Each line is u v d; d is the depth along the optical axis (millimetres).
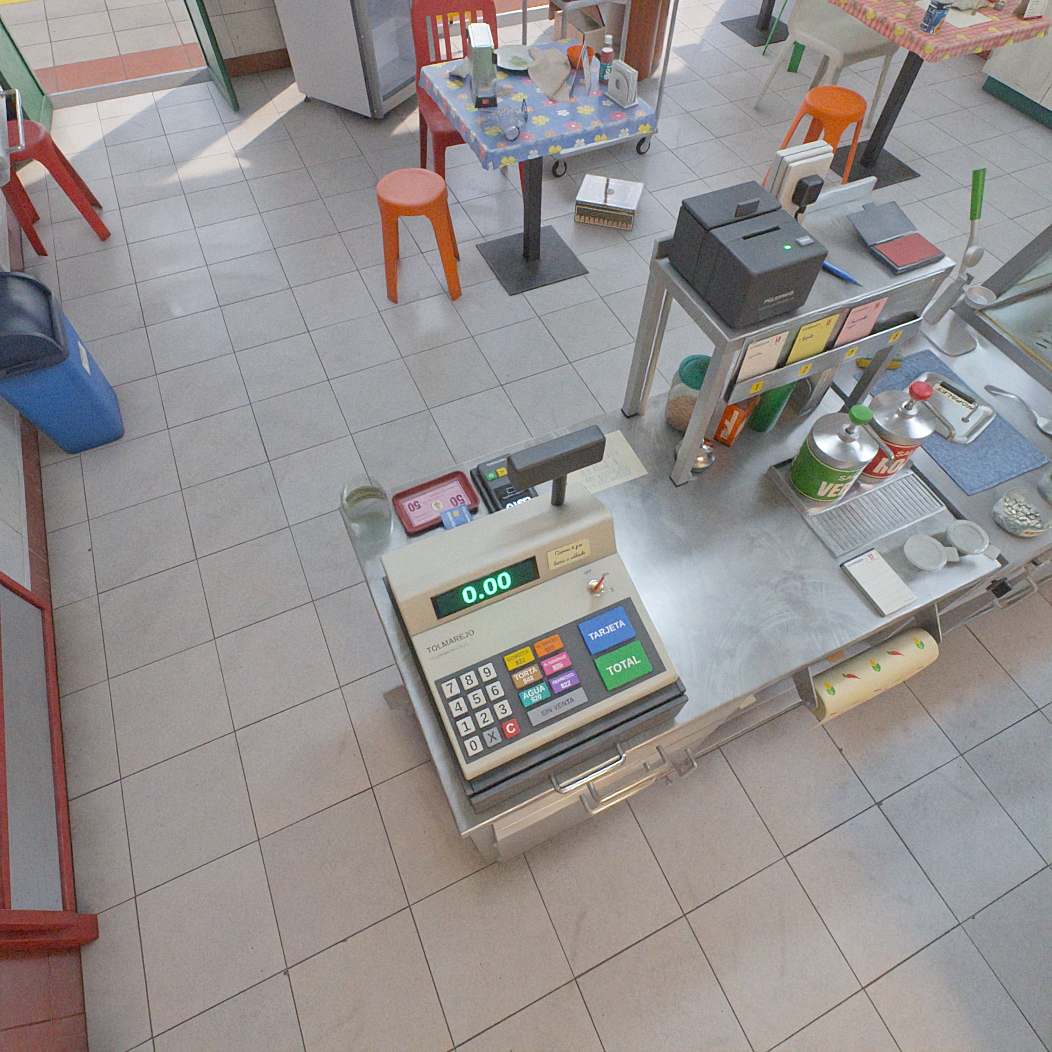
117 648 2049
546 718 897
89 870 1719
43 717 1717
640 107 2423
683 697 958
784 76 4162
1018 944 1660
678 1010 1578
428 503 1248
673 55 4303
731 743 1919
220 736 1910
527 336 2838
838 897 1711
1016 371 1468
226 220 3258
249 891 1699
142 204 3320
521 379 2700
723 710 1124
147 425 2538
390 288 2898
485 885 1714
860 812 1825
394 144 3661
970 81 4162
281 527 2297
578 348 2803
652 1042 1544
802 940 1658
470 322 2881
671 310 2943
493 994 1589
